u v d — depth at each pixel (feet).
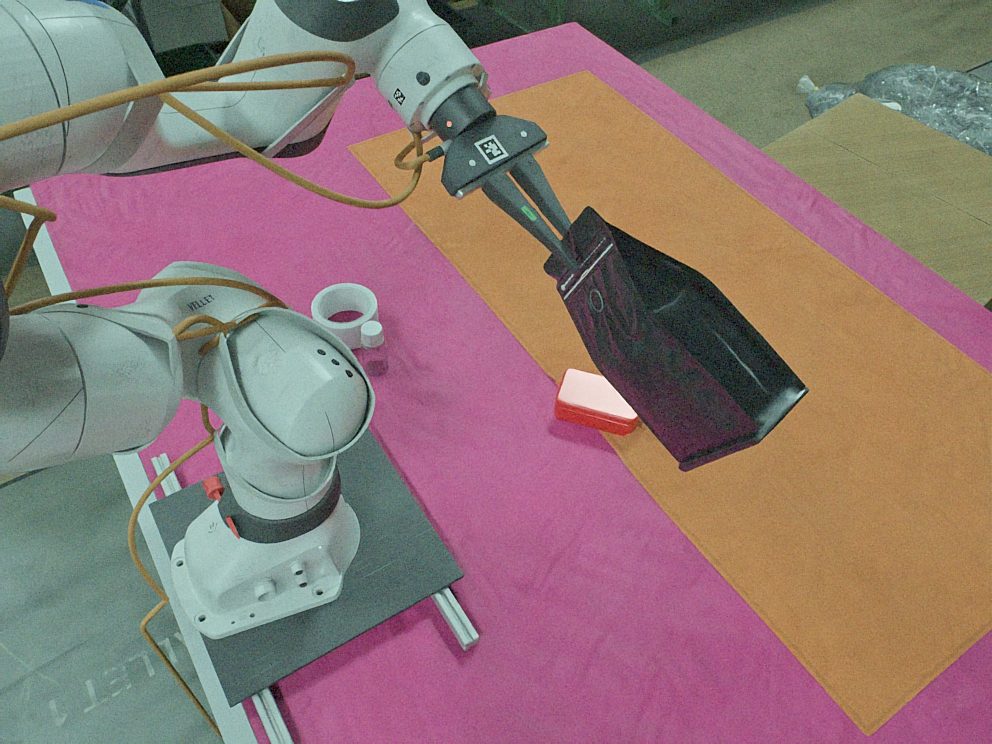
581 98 5.731
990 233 6.033
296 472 2.574
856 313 4.343
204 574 2.868
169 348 1.940
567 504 3.473
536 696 2.922
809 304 4.376
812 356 4.115
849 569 3.309
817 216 4.914
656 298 2.140
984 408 3.924
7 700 5.629
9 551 6.394
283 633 2.955
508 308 4.266
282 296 4.267
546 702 2.909
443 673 2.965
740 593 3.221
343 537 3.069
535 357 4.038
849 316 4.325
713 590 3.229
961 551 3.385
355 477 3.423
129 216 4.666
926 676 3.019
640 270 2.155
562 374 3.951
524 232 4.694
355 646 3.021
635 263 2.158
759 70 12.105
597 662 3.015
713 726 2.873
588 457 3.643
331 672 2.952
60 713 5.586
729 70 12.066
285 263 4.442
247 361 2.183
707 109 11.286
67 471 6.919
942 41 13.020
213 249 4.498
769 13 13.479
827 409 3.882
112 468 6.957
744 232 4.776
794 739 2.853
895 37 13.042
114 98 1.315
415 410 3.787
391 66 2.272
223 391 2.209
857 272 4.576
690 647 3.067
